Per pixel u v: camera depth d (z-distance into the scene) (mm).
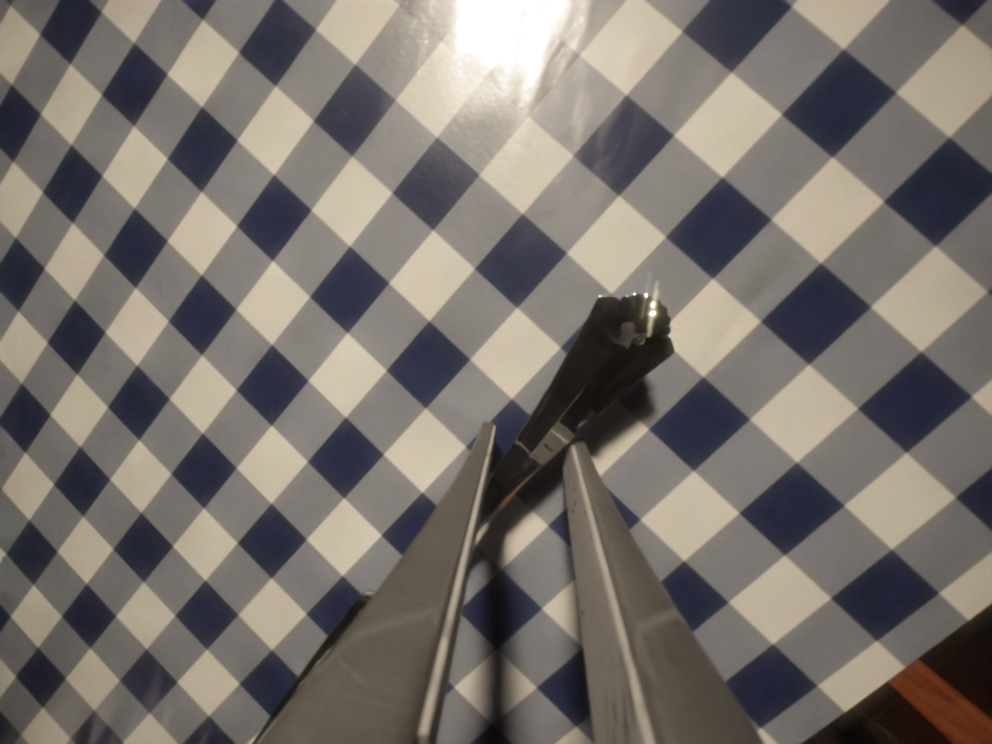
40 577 139
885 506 96
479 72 103
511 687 115
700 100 96
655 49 96
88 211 125
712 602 104
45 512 137
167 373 124
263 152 114
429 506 114
